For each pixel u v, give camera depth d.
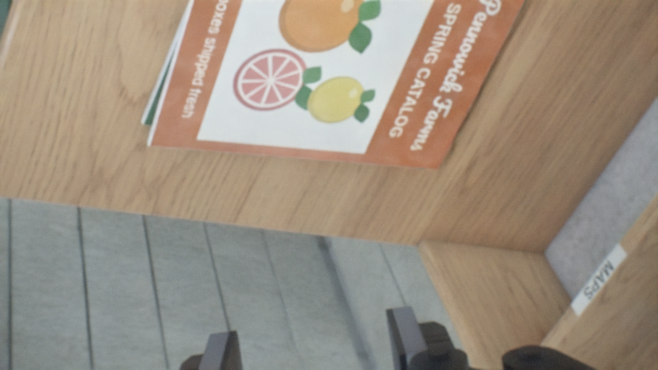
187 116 0.745
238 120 0.761
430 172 0.878
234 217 0.845
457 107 0.818
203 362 0.212
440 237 0.938
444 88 0.800
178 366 1.123
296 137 0.789
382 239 0.916
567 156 0.916
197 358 0.227
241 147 0.779
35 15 0.672
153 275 1.234
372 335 1.265
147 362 1.109
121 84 0.727
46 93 0.714
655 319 0.751
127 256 1.242
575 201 0.961
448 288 0.881
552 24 0.809
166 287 1.223
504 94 0.844
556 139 0.898
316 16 0.721
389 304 1.243
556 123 0.884
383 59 0.764
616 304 0.723
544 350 0.187
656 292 0.728
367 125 0.802
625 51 0.852
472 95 0.814
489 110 0.851
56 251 1.198
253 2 0.698
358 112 0.791
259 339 1.213
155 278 1.229
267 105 0.760
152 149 0.773
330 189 0.856
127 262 1.232
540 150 0.901
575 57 0.840
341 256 1.382
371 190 0.871
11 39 0.679
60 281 1.159
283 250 1.381
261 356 1.190
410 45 0.762
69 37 0.690
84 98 0.726
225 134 0.766
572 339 0.736
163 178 0.795
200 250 1.309
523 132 0.880
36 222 1.226
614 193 0.926
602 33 0.831
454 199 0.910
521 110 0.862
